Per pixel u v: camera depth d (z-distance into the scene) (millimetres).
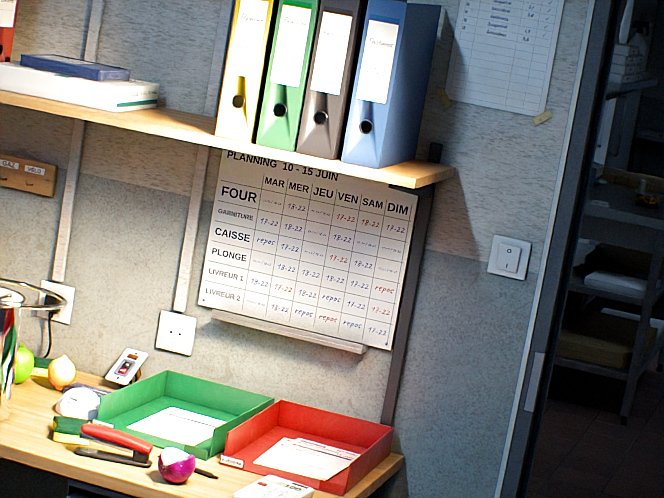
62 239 3753
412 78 3305
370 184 3517
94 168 3724
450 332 3513
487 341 3491
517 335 3469
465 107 3448
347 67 3187
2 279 3440
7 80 3458
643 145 10454
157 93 3583
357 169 3196
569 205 3405
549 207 3418
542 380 3504
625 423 7185
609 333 7573
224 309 3652
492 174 3447
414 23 3228
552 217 3418
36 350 3823
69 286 3777
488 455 3518
